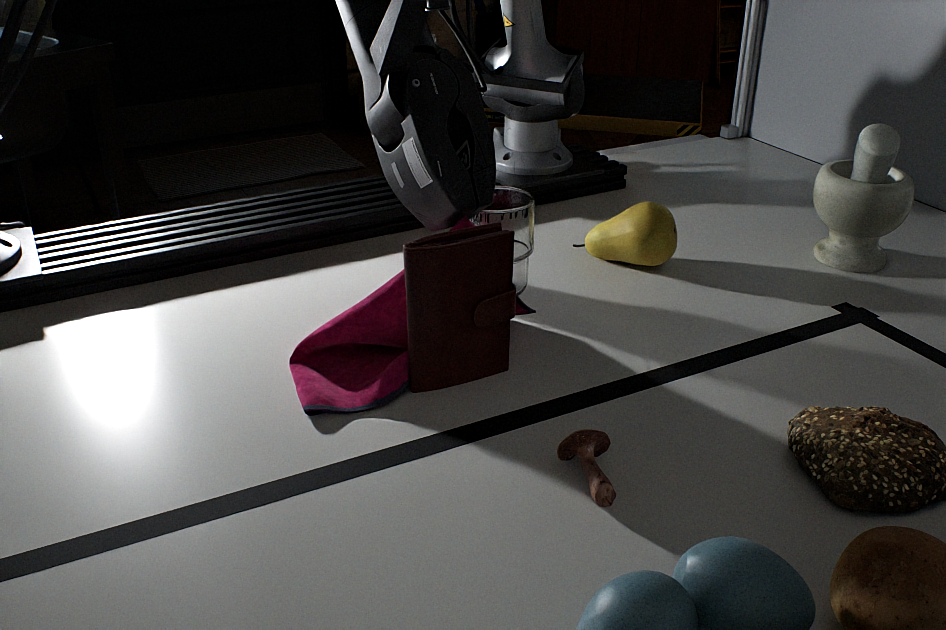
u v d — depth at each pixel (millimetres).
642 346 783
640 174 1189
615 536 568
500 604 517
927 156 1085
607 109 2246
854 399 709
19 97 1815
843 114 1183
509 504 596
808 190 1141
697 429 673
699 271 921
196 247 899
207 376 736
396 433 667
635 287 887
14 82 680
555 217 1050
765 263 940
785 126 1279
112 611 508
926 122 1075
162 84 3919
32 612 506
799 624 464
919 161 1097
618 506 594
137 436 660
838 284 896
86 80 1916
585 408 697
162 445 651
